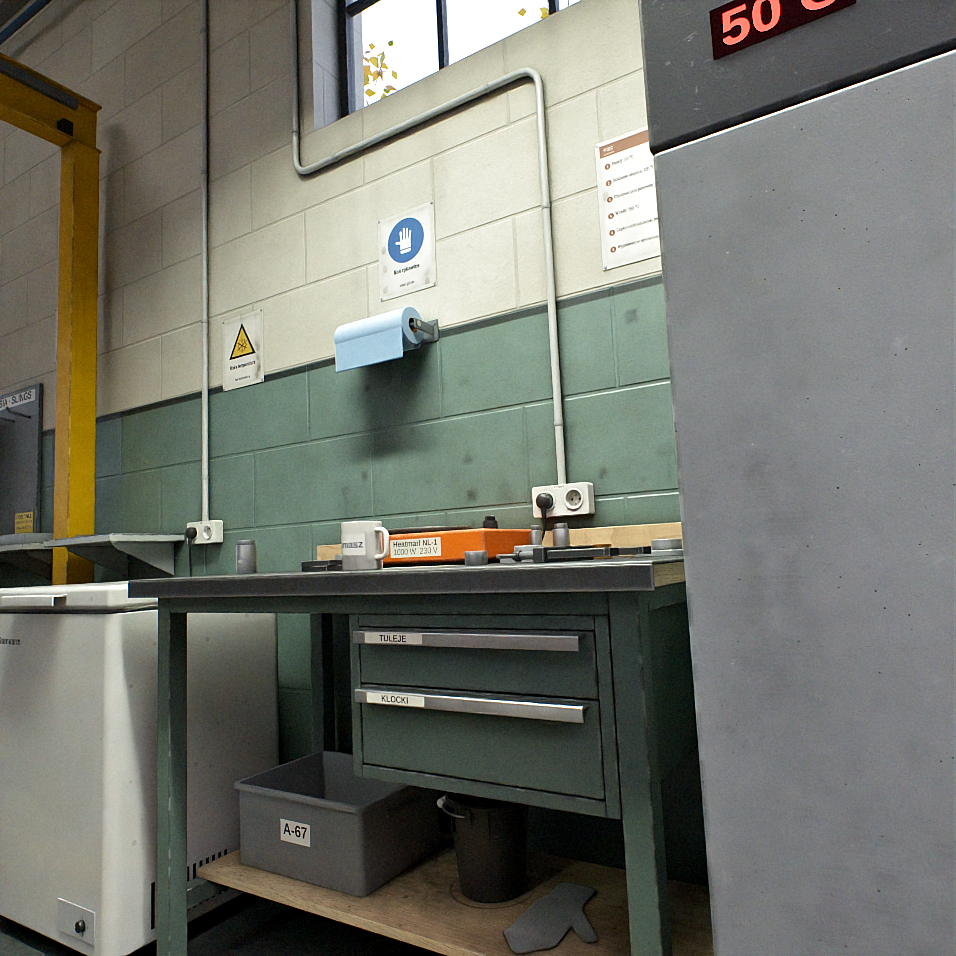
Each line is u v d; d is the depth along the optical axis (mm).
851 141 638
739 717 656
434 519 1864
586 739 1006
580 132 1709
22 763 1717
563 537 1547
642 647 976
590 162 1689
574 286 1690
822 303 642
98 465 2738
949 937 561
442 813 1789
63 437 2568
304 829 1489
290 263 2230
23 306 3147
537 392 1724
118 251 2765
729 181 694
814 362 642
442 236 1913
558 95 1749
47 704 1674
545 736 1041
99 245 2842
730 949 647
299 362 2178
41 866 1641
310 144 2218
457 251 1883
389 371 1981
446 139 1928
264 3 2386
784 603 642
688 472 696
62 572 2510
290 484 2163
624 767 972
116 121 2837
